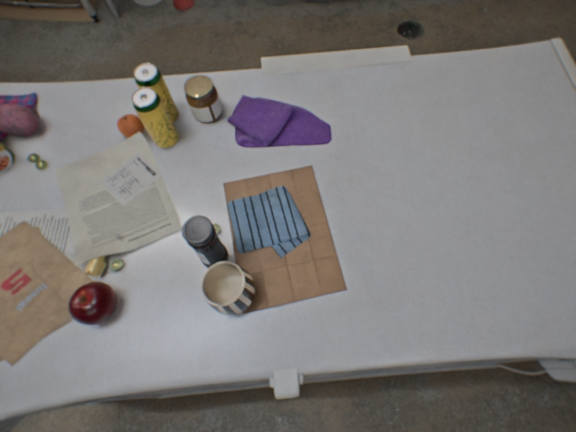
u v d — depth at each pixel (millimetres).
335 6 2427
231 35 2335
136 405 1469
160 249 807
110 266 784
